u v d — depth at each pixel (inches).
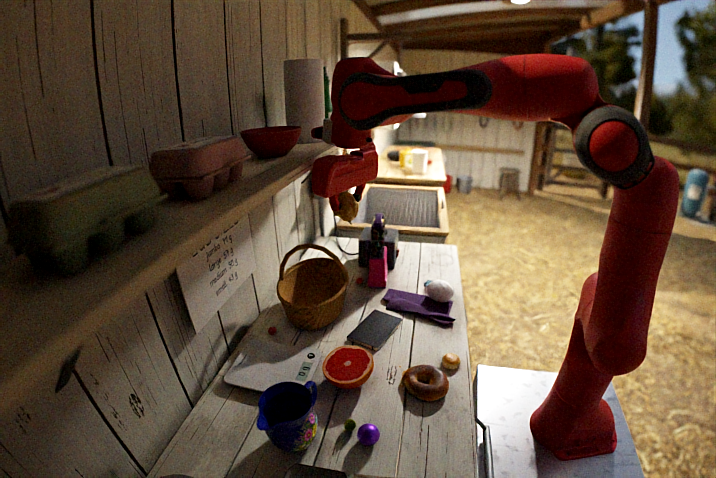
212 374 30.23
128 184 11.94
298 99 33.69
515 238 139.27
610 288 18.58
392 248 45.90
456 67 178.93
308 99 33.81
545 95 17.16
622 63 836.53
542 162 200.61
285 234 47.08
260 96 35.80
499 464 24.04
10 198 11.38
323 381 29.02
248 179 21.54
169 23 20.15
